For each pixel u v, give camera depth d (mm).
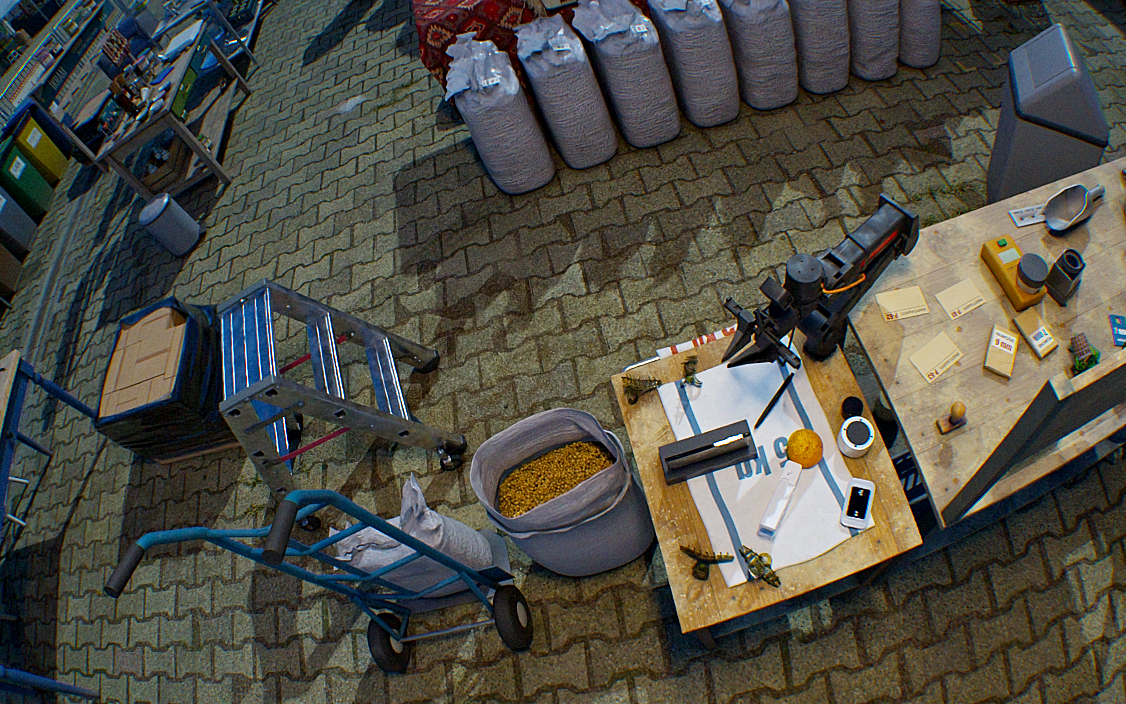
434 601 2051
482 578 1801
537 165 2657
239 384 1779
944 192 2046
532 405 2290
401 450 2396
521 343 2435
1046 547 1355
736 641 1656
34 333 4179
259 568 2366
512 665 1862
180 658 2286
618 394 1336
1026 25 2239
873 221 1013
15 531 3134
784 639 1605
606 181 2683
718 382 1264
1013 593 1349
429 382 2500
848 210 2182
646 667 1718
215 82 5024
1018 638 1276
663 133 2599
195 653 2274
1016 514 1452
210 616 2337
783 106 2547
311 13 5007
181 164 3890
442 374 2496
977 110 2146
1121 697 979
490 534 2101
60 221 5063
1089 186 1035
